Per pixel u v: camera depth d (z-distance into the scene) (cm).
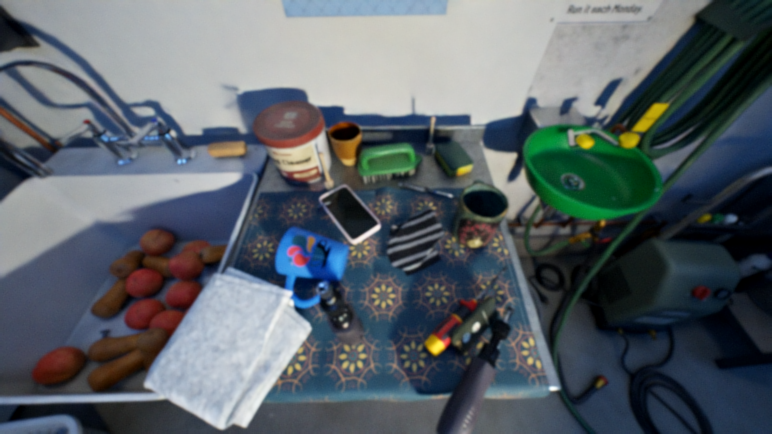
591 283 124.2
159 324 67.7
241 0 54.0
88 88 54.9
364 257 53.1
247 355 40.8
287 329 44.1
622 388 112.4
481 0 54.9
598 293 125.0
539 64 66.0
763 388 112.1
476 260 52.8
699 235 122.8
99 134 66.3
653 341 123.1
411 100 72.7
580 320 128.8
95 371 61.1
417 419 106.7
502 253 53.7
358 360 42.6
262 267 52.3
